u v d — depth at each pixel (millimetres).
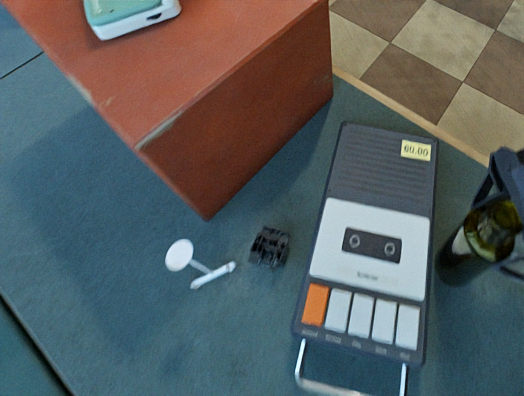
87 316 448
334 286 427
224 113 419
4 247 491
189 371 420
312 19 467
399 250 450
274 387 414
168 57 400
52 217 516
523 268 495
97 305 455
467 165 582
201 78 384
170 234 507
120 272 478
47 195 533
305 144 595
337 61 1380
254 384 415
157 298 462
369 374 424
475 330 452
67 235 502
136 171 559
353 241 454
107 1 407
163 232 508
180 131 375
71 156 570
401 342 393
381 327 400
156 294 464
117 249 494
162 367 422
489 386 421
